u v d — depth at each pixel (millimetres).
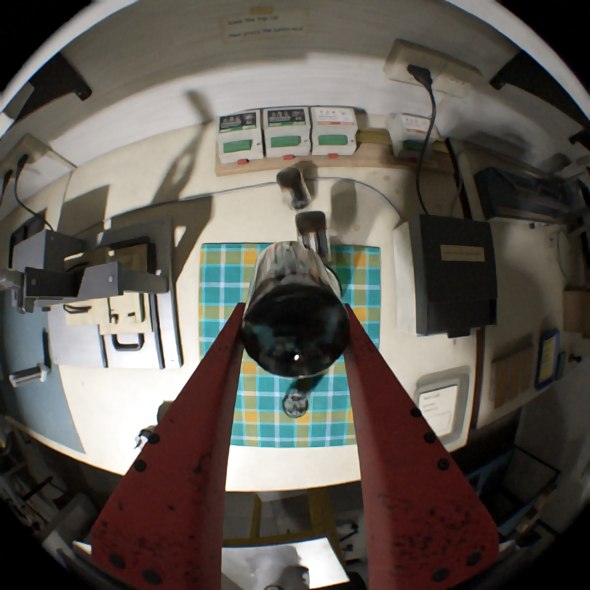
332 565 432
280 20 188
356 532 1217
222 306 409
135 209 403
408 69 254
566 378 898
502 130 390
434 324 337
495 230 486
